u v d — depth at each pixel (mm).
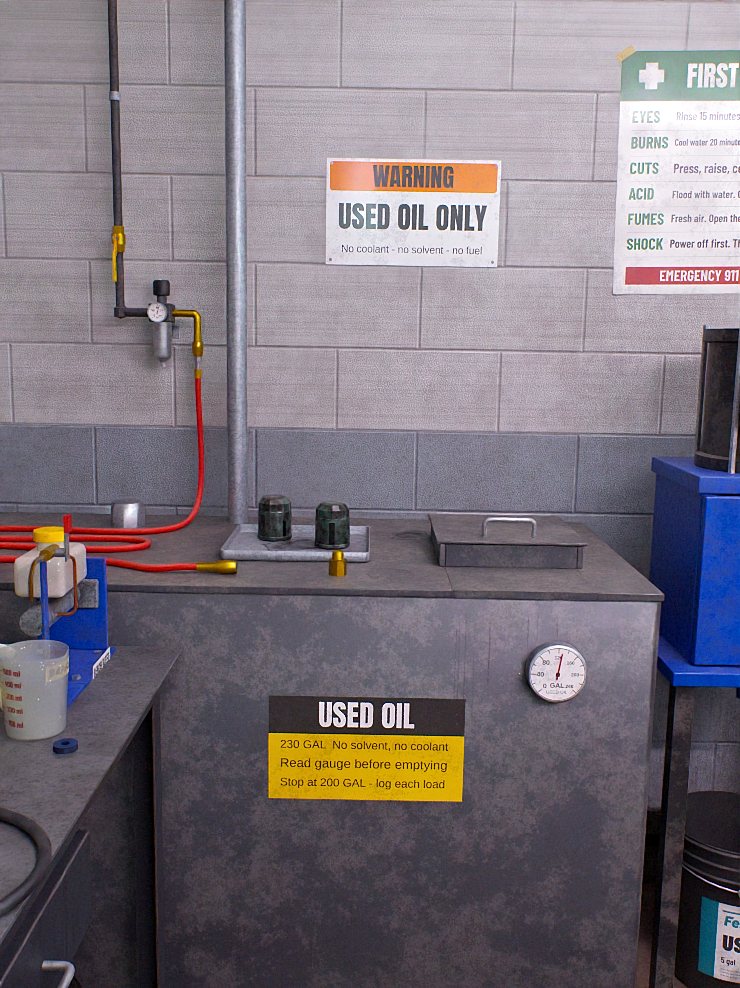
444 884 1789
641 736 1740
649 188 2285
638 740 1741
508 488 2405
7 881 954
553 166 2278
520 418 2376
